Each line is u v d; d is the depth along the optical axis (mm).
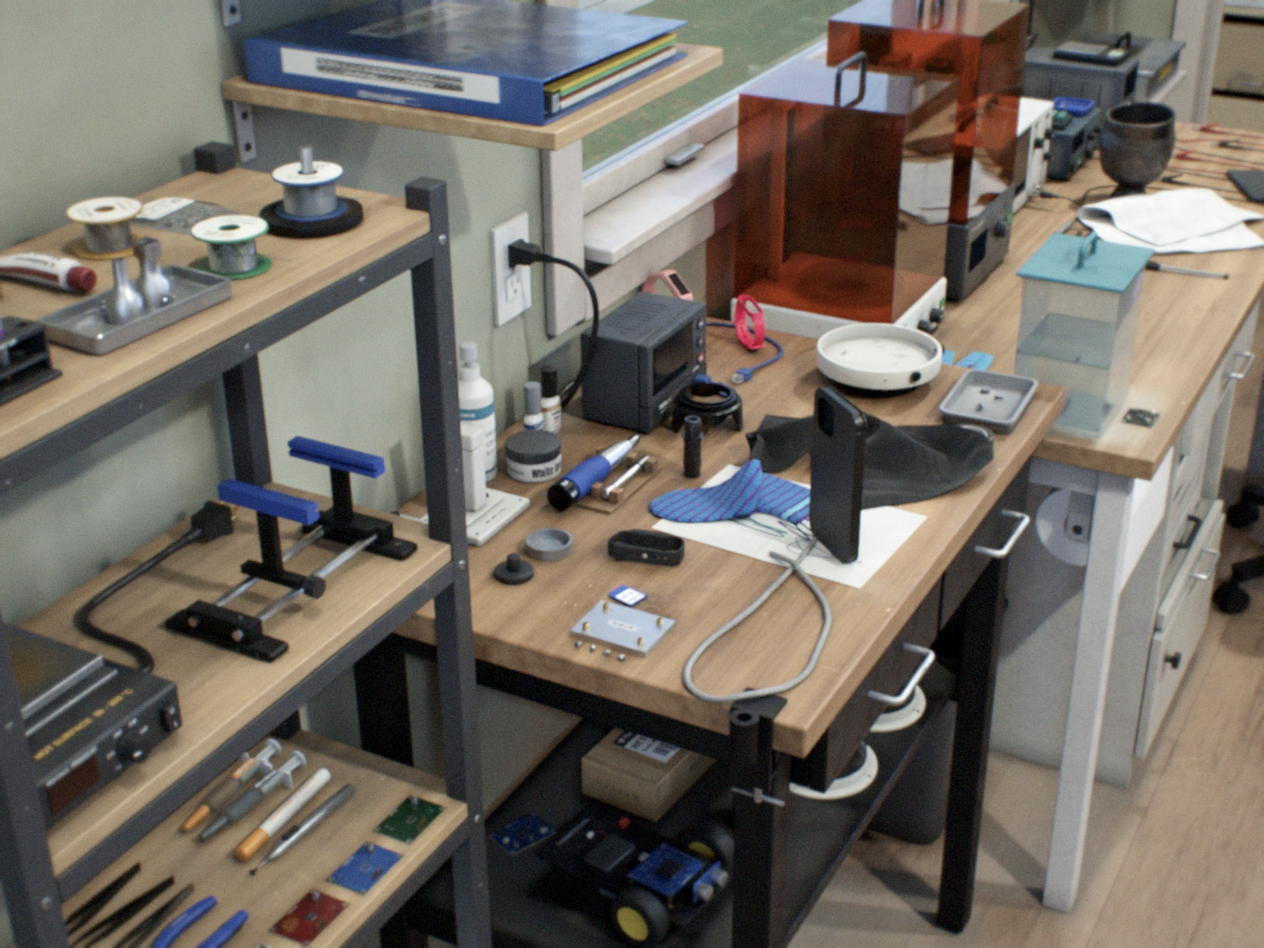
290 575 1407
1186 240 2828
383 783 1667
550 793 2085
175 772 1239
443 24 1533
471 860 1670
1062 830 2461
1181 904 2534
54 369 1097
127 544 1520
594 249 2110
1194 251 2794
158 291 1184
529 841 2003
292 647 1367
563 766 2132
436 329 1416
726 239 2510
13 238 1332
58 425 1065
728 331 2286
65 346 1140
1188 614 2840
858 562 1751
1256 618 3218
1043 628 2725
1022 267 2159
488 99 1381
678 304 2070
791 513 1833
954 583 1894
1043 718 2795
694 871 1887
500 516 1824
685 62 1543
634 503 1867
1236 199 3013
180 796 1247
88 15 1350
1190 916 2511
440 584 1505
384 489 1861
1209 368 2389
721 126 2508
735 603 1686
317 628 1391
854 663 1592
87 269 1213
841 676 1573
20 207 1331
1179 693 3007
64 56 1338
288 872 1554
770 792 1591
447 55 1425
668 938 1863
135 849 1584
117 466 1488
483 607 1683
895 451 1925
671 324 2015
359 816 1623
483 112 1388
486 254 1941
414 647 1751
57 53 1331
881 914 2520
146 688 1238
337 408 1753
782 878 1668
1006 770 2819
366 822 1615
